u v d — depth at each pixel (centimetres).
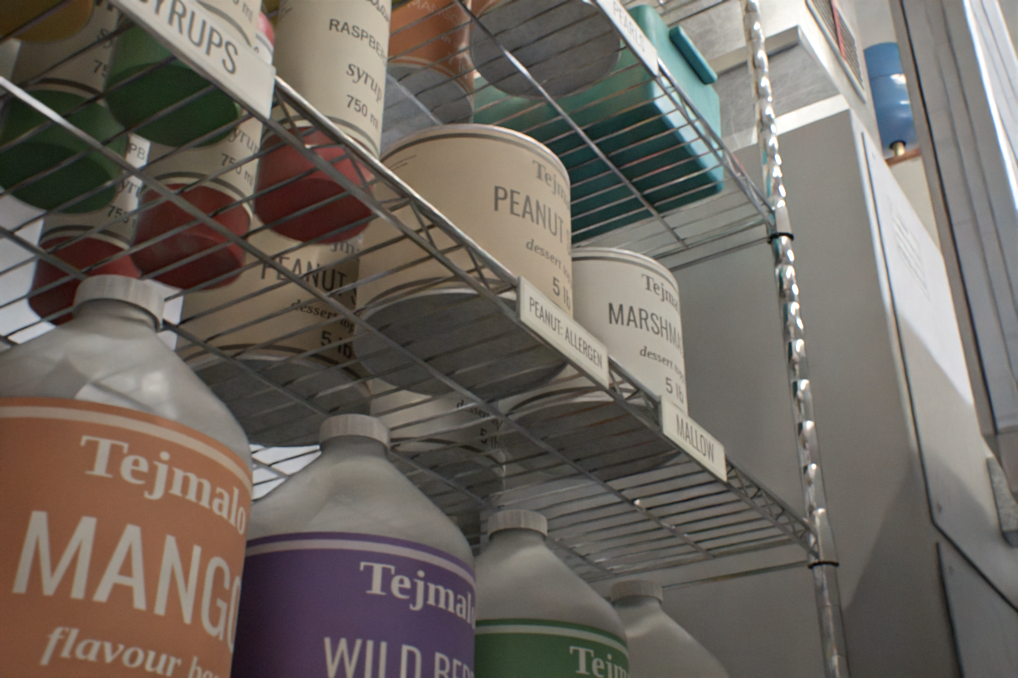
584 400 95.9
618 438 102.8
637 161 132.5
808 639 124.8
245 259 94.8
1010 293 52.7
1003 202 54.0
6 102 73.2
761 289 147.0
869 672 119.8
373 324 86.0
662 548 125.7
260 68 61.1
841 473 130.7
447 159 87.5
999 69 113.6
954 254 54.2
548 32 116.0
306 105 64.0
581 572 143.9
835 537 127.9
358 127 74.0
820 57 181.3
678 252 147.4
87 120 70.1
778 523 110.9
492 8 113.0
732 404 142.2
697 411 144.5
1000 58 112.2
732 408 142.0
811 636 124.7
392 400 107.5
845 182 146.9
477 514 161.9
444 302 83.3
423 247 70.9
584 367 84.1
